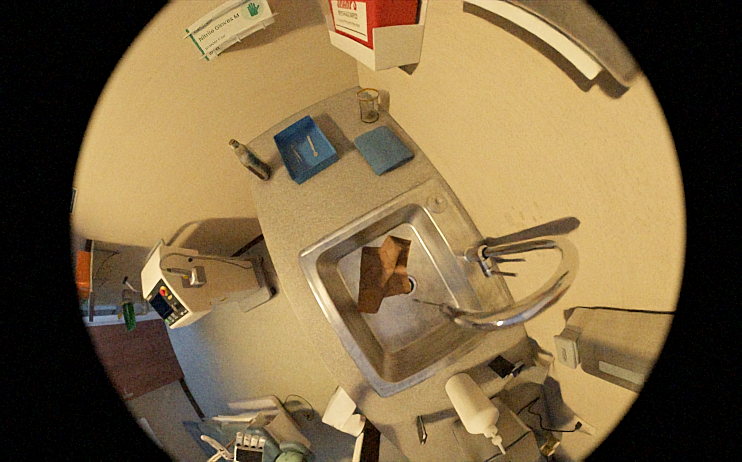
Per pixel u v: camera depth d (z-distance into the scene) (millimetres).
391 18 172
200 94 275
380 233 623
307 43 351
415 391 367
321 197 504
